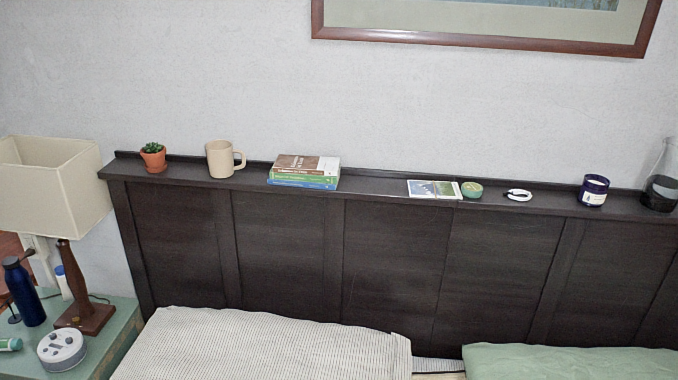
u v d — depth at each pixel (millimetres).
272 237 1358
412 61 1143
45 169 1145
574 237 1226
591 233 1223
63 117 1343
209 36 1172
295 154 1313
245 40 1167
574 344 1429
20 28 1219
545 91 1139
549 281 1308
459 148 1244
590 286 1310
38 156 1354
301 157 1272
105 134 1355
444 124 1215
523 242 1263
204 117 1289
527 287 1338
